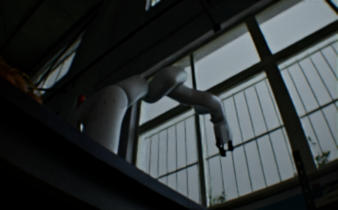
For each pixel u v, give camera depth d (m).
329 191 1.135
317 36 2.360
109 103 0.790
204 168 2.413
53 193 0.486
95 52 5.208
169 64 3.774
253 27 3.050
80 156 0.526
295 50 2.475
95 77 4.887
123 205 0.589
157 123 3.215
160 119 3.193
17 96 0.436
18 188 0.647
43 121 0.462
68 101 4.413
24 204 0.723
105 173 0.570
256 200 1.785
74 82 4.758
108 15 6.237
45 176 0.463
